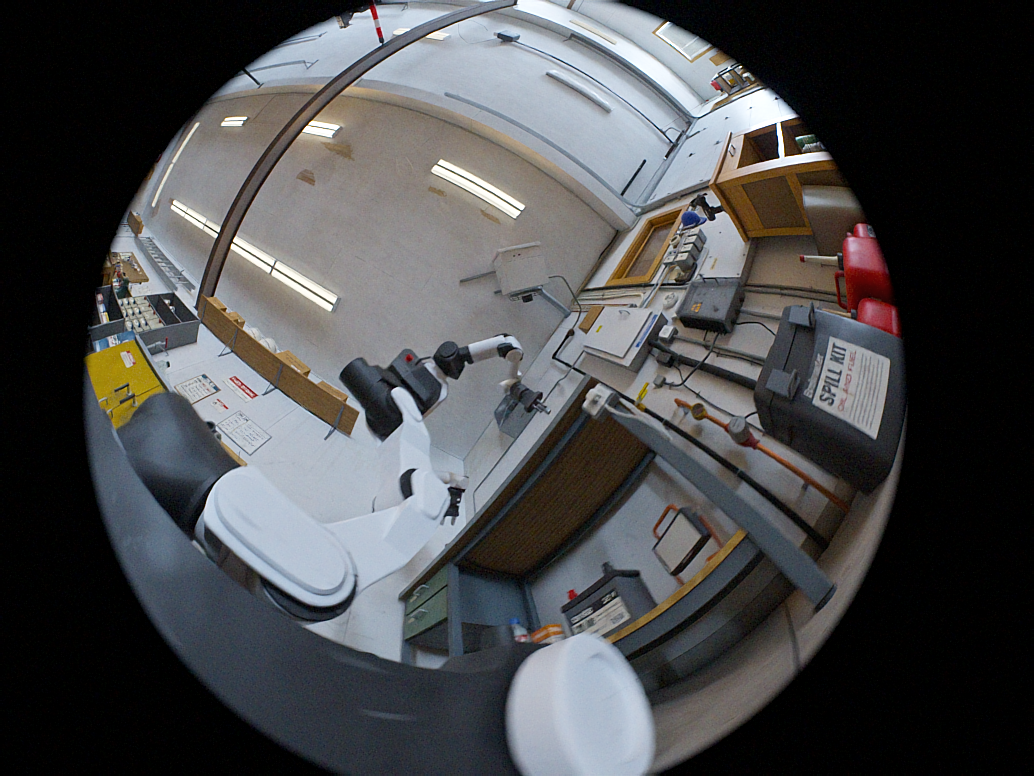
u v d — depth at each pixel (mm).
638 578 439
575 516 1012
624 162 2184
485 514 933
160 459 80
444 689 84
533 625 834
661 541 414
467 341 2847
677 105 1400
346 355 2689
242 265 1953
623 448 919
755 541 186
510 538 1004
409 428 686
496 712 80
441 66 1265
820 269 296
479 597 904
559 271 2697
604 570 472
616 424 874
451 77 1416
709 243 1079
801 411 213
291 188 1751
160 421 94
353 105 1378
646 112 1731
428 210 2269
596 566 890
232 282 1986
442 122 1796
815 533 178
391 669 79
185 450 119
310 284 2250
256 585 136
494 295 2712
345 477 1784
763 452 469
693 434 832
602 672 128
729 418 694
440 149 1972
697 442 751
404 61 1079
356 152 1779
